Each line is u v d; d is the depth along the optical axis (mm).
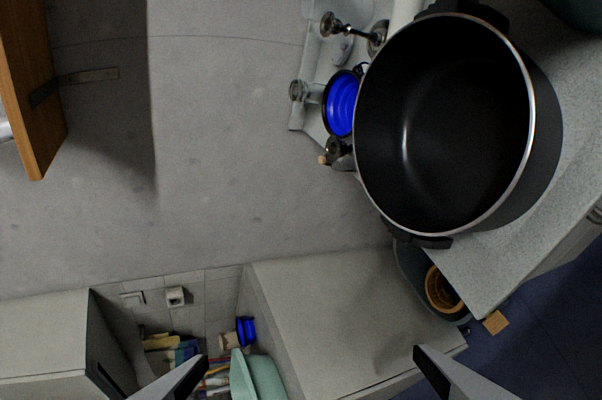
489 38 155
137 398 87
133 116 533
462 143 262
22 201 588
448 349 861
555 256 333
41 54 326
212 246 922
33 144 339
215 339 1430
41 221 653
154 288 993
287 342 837
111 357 1037
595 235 382
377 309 951
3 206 575
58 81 414
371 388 757
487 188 246
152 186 688
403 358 828
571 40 110
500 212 184
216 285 1079
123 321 1097
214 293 1116
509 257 244
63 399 810
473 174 259
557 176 169
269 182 779
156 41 422
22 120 299
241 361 798
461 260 314
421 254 1080
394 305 971
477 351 933
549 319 622
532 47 145
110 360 1012
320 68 512
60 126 456
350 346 844
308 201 875
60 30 344
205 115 579
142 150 603
